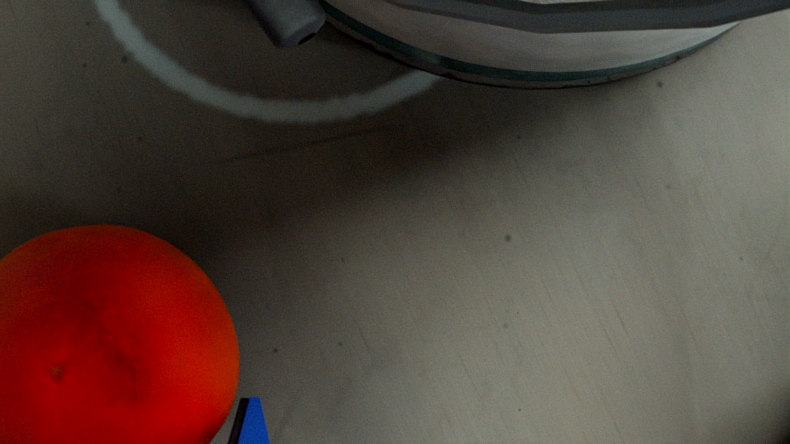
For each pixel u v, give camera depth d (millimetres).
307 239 223
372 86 225
